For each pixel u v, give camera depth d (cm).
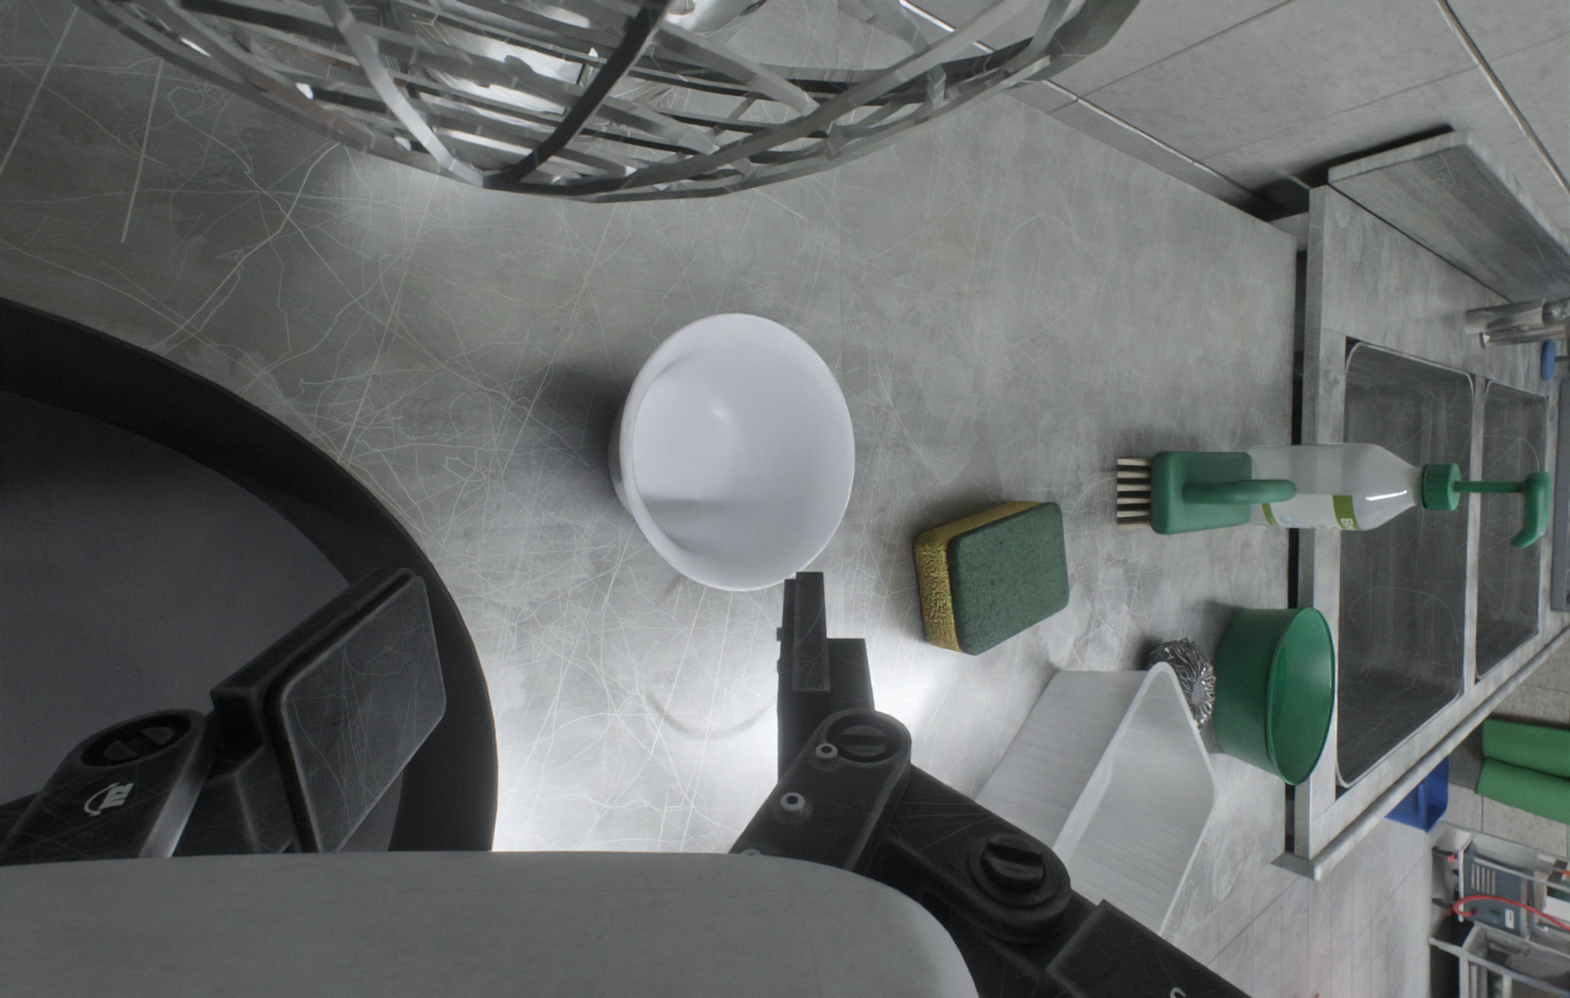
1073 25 6.2
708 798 29.4
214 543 19.2
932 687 40.6
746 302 29.7
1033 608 40.8
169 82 18.8
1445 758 263.7
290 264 20.4
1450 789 267.1
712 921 5.7
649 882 6.1
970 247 41.3
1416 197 74.0
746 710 30.4
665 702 28.1
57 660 17.6
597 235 25.7
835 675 11.3
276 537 20.0
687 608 28.5
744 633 30.2
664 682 28.0
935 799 8.8
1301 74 55.2
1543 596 155.7
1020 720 45.9
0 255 17.2
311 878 6.1
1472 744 261.7
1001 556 38.8
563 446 25.2
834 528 25.3
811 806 7.9
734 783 30.2
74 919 5.7
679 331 21.3
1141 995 6.8
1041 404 46.1
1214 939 269.7
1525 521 52.4
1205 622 61.9
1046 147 45.4
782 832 7.5
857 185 35.9
